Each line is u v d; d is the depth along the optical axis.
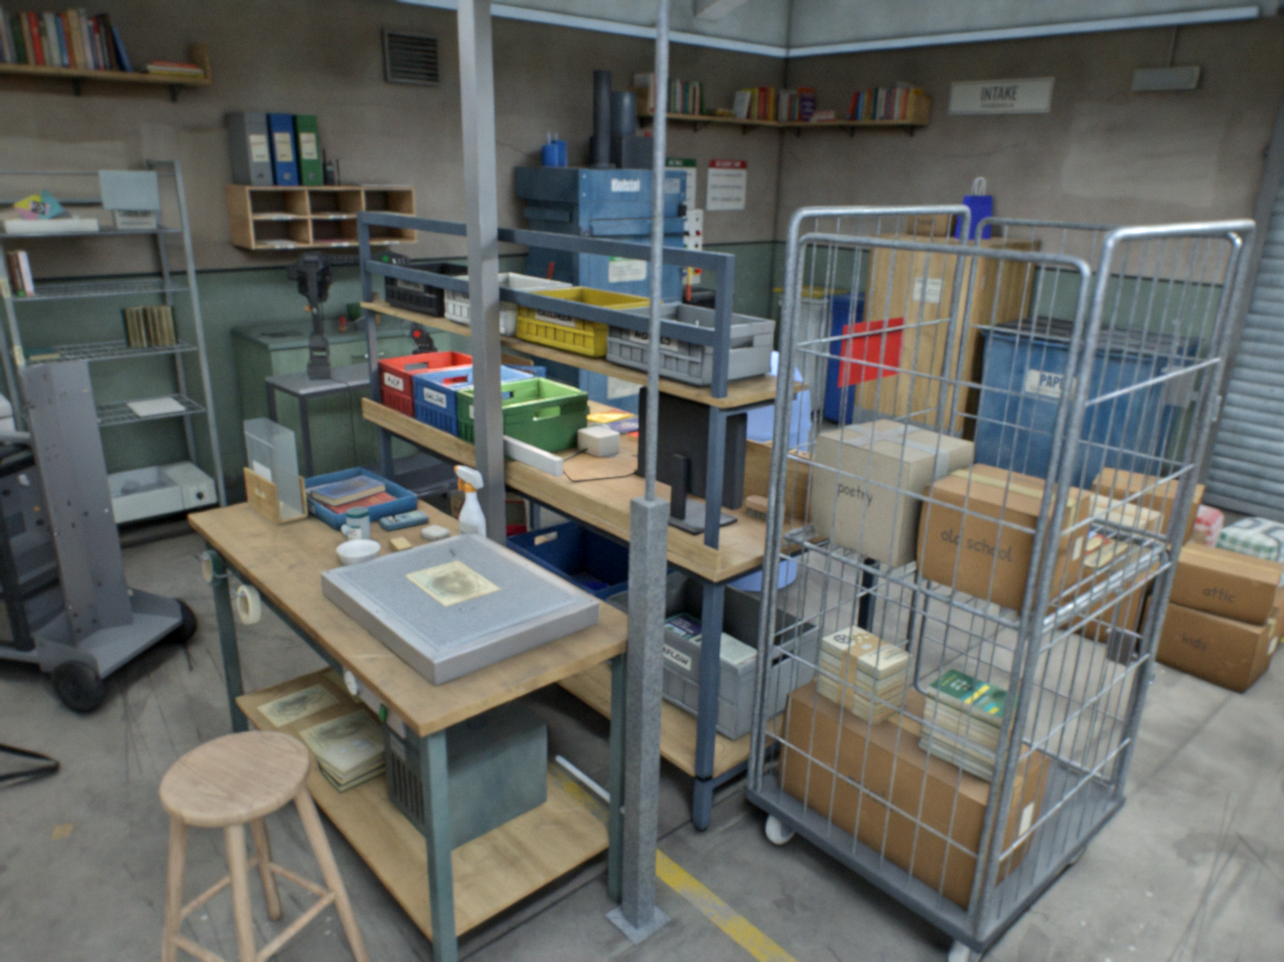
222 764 1.955
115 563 3.391
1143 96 5.264
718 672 2.503
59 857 2.501
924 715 2.213
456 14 5.191
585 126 5.968
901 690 2.366
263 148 4.434
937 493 2.000
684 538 2.390
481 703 1.853
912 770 2.178
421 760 1.868
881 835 2.293
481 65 2.558
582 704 3.270
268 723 2.808
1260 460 5.146
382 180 5.157
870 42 6.433
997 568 1.933
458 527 2.713
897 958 2.249
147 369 4.604
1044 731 3.181
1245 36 4.848
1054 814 2.475
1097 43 5.387
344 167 4.996
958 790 2.093
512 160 5.675
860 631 2.463
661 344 2.379
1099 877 2.525
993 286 5.630
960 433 5.862
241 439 5.010
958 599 4.148
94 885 2.409
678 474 2.574
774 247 7.489
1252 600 3.391
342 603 2.189
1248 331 5.066
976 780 2.128
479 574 2.266
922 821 2.184
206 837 2.588
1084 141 5.550
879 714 2.336
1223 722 3.260
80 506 3.280
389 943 2.254
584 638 2.098
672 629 3.170
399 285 3.378
